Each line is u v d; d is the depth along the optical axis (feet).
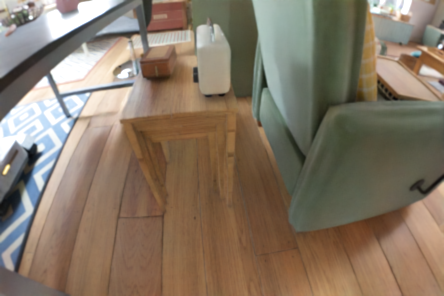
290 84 2.038
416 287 2.069
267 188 3.336
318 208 2.066
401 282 2.155
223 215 2.995
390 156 1.593
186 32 9.636
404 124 1.442
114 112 4.790
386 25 10.592
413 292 2.030
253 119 4.591
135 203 3.081
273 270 2.433
